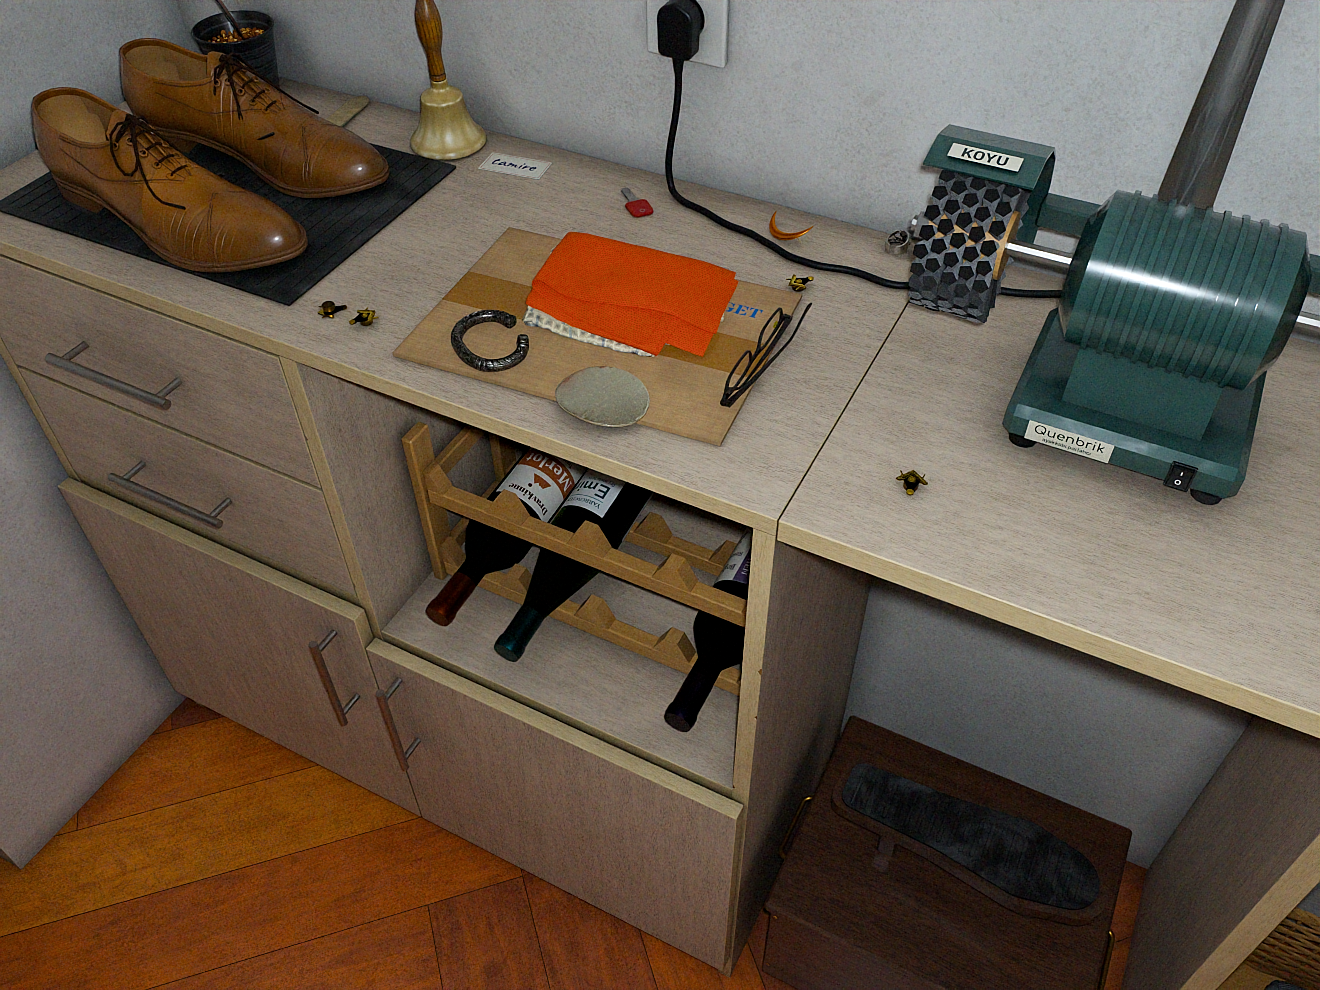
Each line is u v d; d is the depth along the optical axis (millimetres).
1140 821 1466
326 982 1430
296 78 1298
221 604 1354
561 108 1146
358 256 1039
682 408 876
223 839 1570
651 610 1258
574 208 1095
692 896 1263
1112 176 925
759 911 1481
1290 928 1465
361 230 1061
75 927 1483
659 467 836
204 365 1035
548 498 1268
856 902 1230
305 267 1020
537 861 1423
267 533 1208
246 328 962
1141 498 809
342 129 1120
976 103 939
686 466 837
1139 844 1499
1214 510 800
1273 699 688
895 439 856
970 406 882
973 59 916
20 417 1301
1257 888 1001
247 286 999
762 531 814
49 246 1055
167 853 1556
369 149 1095
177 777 1640
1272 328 713
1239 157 869
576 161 1159
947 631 1398
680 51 1002
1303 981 1420
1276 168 862
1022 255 812
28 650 1426
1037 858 1189
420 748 1357
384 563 1200
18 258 1068
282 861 1546
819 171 1052
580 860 1352
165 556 1337
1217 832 1215
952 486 819
